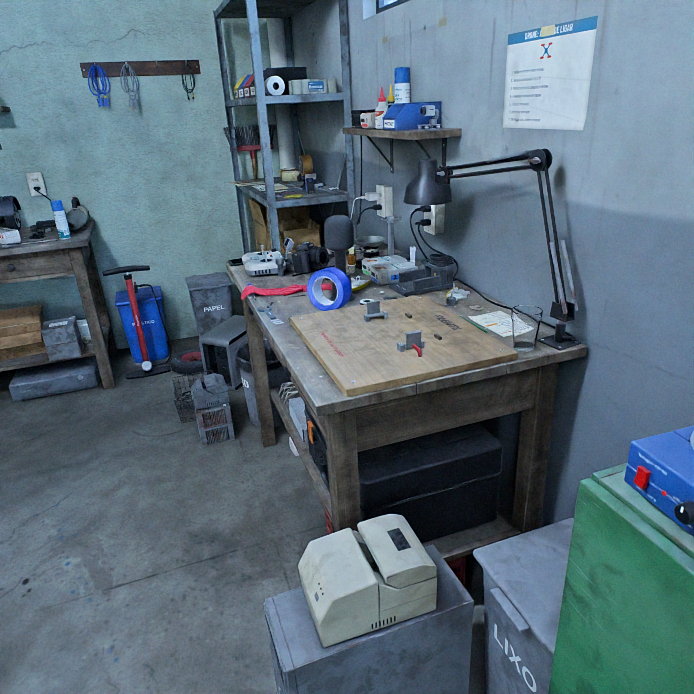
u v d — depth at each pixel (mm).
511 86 1355
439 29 1612
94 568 1772
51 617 1606
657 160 1009
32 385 2832
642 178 1047
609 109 1090
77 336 2843
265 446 2353
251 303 1645
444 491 1407
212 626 1551
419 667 1164
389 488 1344
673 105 960
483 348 1225
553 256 1208
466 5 1469
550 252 1237
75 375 2885
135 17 2836
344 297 1496
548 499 1521
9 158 2871
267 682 1392
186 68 2984
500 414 1305
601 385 1249
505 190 1454
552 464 1475
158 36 2900
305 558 1145
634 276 1106
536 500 1449
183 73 2988
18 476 2250
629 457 638
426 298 1551
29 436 2530
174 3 2871
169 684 1400
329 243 1546
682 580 548
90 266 3099
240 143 3183
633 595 617
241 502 2034
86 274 2684
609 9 1048
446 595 1163
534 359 1211
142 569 1758
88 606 1635
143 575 1735
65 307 3229
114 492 2124
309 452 1856
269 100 2230
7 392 2952
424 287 1635
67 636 1544
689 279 991
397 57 1889
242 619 1568
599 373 1248
